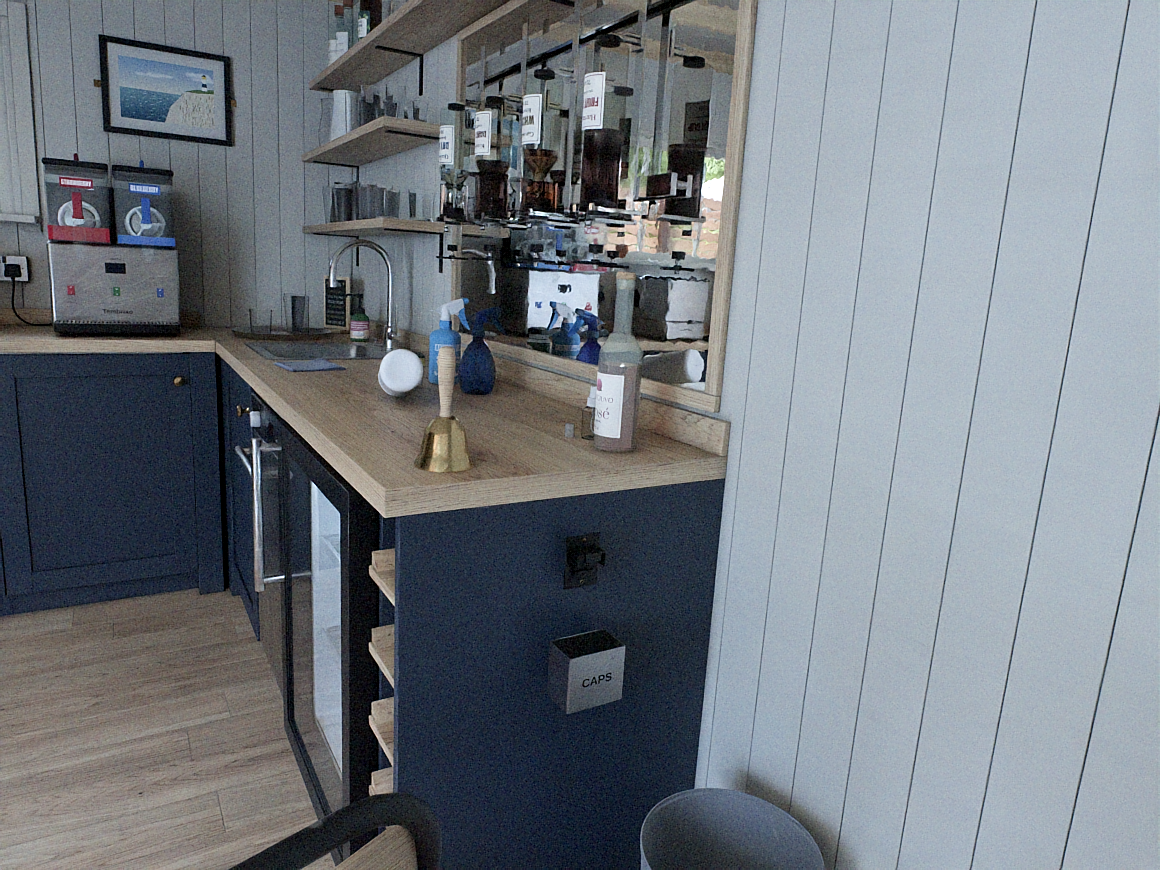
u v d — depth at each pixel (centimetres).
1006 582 90.8
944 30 93.6
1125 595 79.8
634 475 121.5
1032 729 89.0
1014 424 89.0
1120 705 80.8
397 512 101.7
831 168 109.4
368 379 192.4
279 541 171.1
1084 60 80.4
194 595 273.1
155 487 259.8
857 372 107.5
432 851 58.9
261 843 159.5
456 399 171.1
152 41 274.4
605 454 127.1
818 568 115.5
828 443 112.6
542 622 117.8
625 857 138.1
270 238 308.1
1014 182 87.4
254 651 237.1
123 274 256.3
